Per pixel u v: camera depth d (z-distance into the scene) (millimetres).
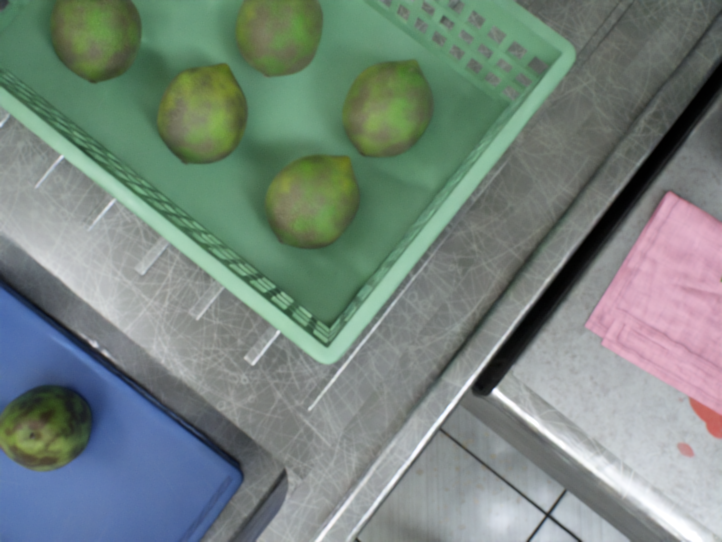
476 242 499
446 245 498
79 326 779
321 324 477
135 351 776
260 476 760
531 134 508
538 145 507
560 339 478
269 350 489
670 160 495
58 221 500
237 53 510
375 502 466
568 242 487
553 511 1288
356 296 481
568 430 471
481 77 494
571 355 477
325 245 465
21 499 754
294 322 402
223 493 650
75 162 410
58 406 695
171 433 762
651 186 492
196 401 769
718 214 489
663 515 464
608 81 513
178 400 769
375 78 451
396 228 494
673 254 481
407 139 460
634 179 675
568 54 418
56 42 463
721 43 504
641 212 489
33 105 445
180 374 488
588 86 512
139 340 490
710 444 470
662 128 496
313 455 481
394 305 493
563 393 474
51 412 684
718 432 470
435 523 1286
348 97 462
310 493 478
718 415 471
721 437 470
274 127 503
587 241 665
